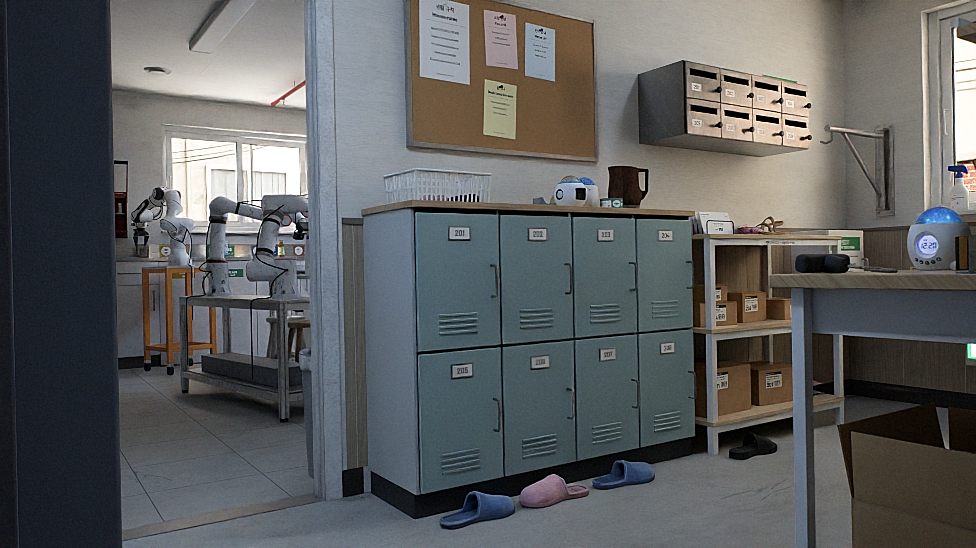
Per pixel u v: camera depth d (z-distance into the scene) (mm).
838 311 1237
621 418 2622
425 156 2606
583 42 3004
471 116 2698
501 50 2773
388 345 2319
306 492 2482
